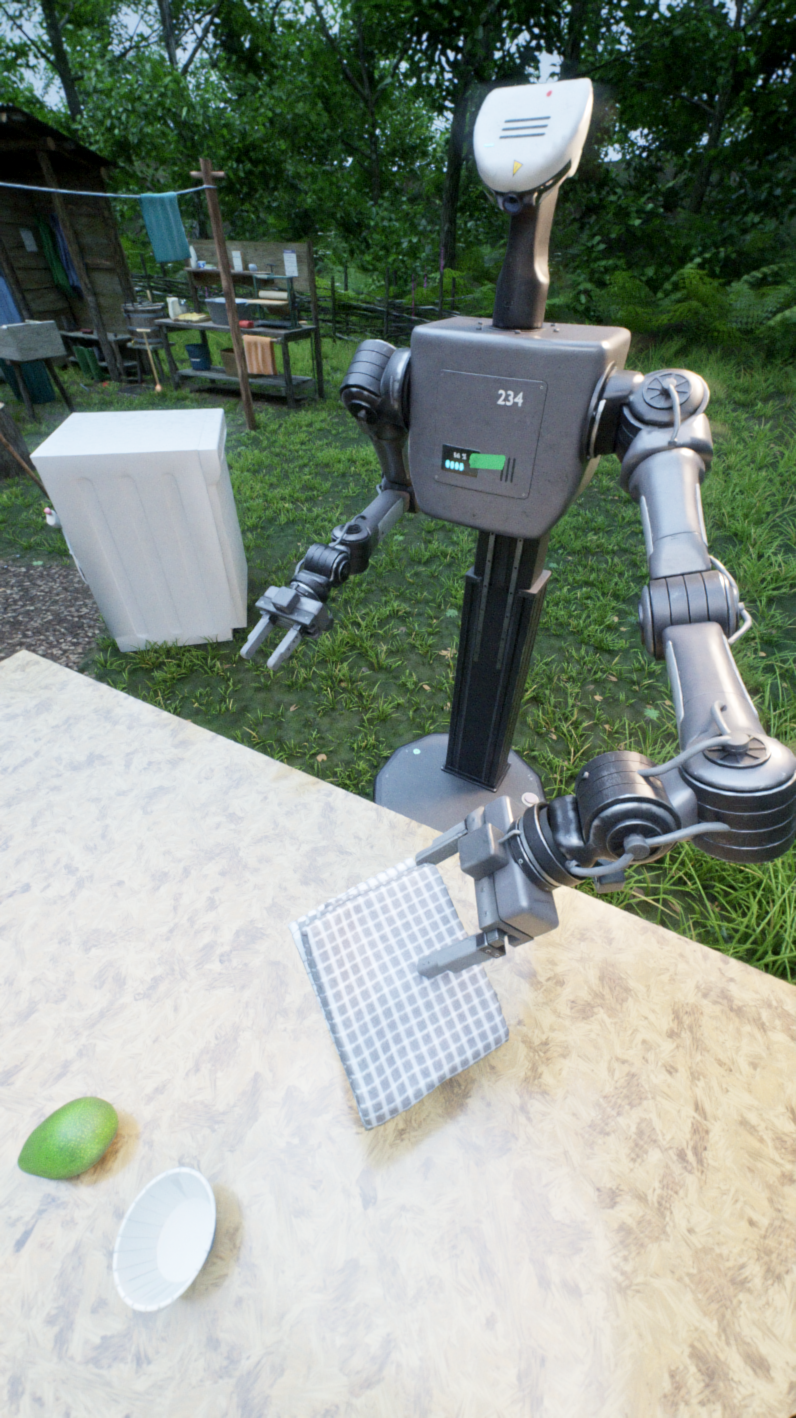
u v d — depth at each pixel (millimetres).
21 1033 580
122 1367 415
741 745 341
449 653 2439
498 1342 425
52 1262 456
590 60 14858
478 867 415
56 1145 467
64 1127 474
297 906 691
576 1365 417
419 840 770
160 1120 524
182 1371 414
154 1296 411
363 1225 470
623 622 2658
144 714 965
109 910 684
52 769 864
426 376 759
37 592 2824
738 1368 416
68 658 2388
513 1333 428
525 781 1543
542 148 560
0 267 6448
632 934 666
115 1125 494
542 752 1956
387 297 7756
